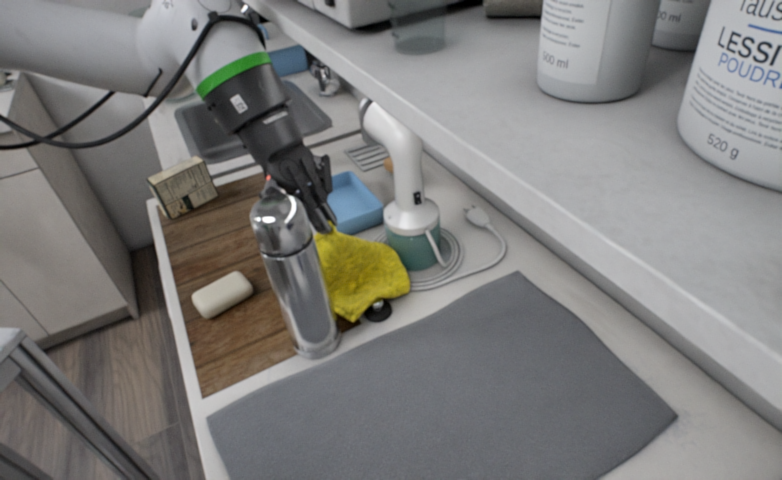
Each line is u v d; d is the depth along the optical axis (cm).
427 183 99.3
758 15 21.0
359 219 86.3
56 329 183.4
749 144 23.3
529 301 71.3
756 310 18.2
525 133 30.3
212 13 55.0
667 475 51.4
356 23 46.7
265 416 60.4
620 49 30.0
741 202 23.2
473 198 93.7
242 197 100.6
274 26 165.7
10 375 73.1
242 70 57.9
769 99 21.8
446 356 65.1
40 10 56.1
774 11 20.4
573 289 73.2
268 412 60.8
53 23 56.5
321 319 62.7
